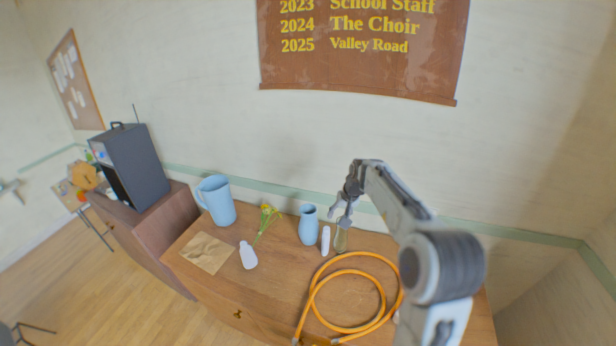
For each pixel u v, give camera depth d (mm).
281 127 743
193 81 750
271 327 672
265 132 779
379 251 752
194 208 1220
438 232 147
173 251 742
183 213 1132
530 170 480
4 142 1086
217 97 759
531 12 274
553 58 302
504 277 747
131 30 685
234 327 1056
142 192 883
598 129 314
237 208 983
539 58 321
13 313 810
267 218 925
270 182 918
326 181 810
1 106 998
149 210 928
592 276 404
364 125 635
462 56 403
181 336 1064
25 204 1356
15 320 776
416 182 676
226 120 809
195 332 1105
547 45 294
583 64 267
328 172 783
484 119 477
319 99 637
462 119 506
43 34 949
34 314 871
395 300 577
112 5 625
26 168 1334
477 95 452
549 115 376
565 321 453
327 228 689
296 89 642
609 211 385
